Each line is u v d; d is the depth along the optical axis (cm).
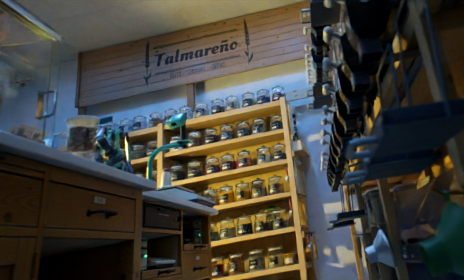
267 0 411.2
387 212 155.4
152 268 187.7
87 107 438.0
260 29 418.6
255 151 383.9
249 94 376.9
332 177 280.0
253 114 384.5
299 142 348.5
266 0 410.9
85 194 124.8
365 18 97.3
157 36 438.8
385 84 124.2
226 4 407.3
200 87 421.8
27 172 103.4
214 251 359.8
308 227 349.2
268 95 404.6
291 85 403.8
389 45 88.2
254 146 385.8
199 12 413.2
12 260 95.5
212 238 337.2
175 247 213.0
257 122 386.7
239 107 391.9
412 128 55.9
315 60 290.7
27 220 101.4
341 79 137.2
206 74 412.0
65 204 115.4
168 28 431.8
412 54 98.2
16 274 96.0
